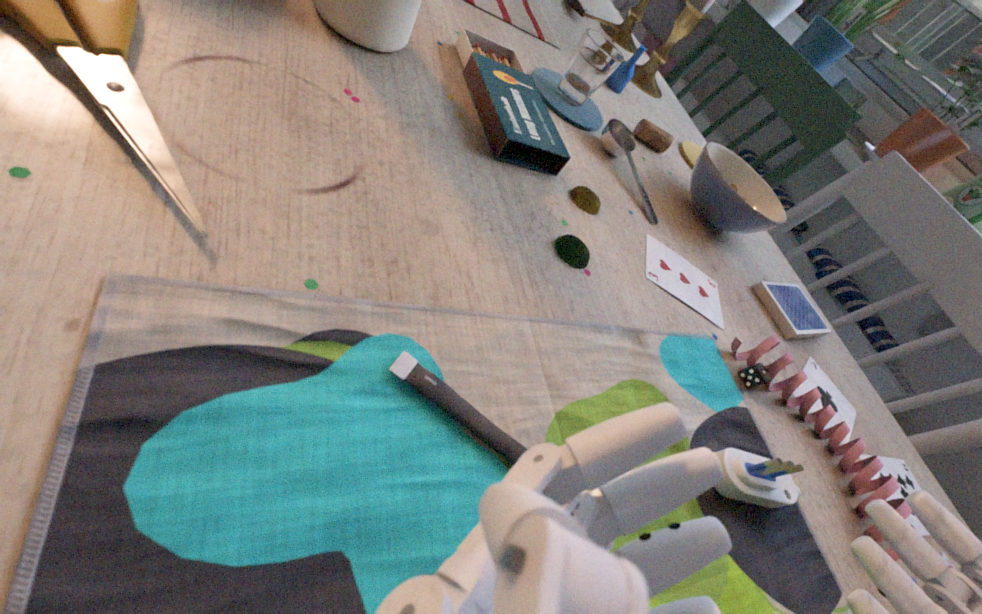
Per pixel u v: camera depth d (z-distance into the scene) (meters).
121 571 0.115
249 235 0.190
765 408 0.327
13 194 0.152
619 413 0.243
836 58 0.912
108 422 0.131
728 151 0.487
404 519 0.157
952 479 0.741
